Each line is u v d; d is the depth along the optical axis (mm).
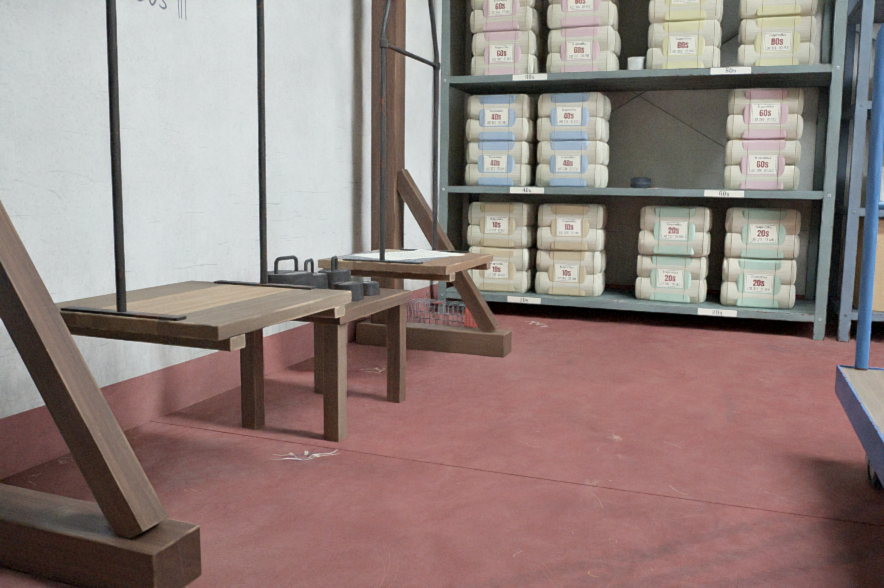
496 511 1370
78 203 1615
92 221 1654
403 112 2719
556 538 1266
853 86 3264
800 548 1235
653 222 3243
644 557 1202
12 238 1131
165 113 1848
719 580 1132
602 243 3386
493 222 3496
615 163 3650
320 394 2125
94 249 1664
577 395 2152
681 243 3207
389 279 2736
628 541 1257
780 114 3031
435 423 1879
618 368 2484
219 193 2064
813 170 3357
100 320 1242
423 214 2683
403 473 1547
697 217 3174
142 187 1791
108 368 1723
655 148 3579
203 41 1963
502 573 1148
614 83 3320
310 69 2465
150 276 1834
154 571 1028
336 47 2615
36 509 1153
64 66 1558
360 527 1297
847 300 2945
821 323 2987
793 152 3032
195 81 1944
